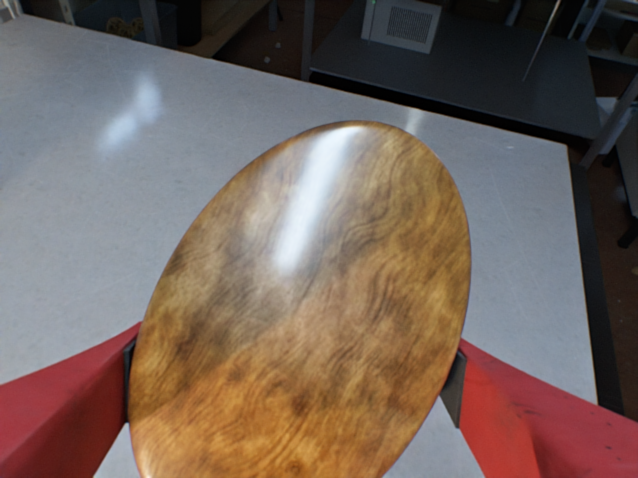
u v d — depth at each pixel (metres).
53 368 0.101
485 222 0.691
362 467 0.116
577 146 2.225
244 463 0.113
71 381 0.095
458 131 0.854
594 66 2.853
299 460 0.114
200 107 0.832
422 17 2.146
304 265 0.116
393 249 0.118
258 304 0.115
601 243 1.775
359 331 0.115
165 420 0.114
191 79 0.895
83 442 0.095
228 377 0.113
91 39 0.969
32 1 1.839
